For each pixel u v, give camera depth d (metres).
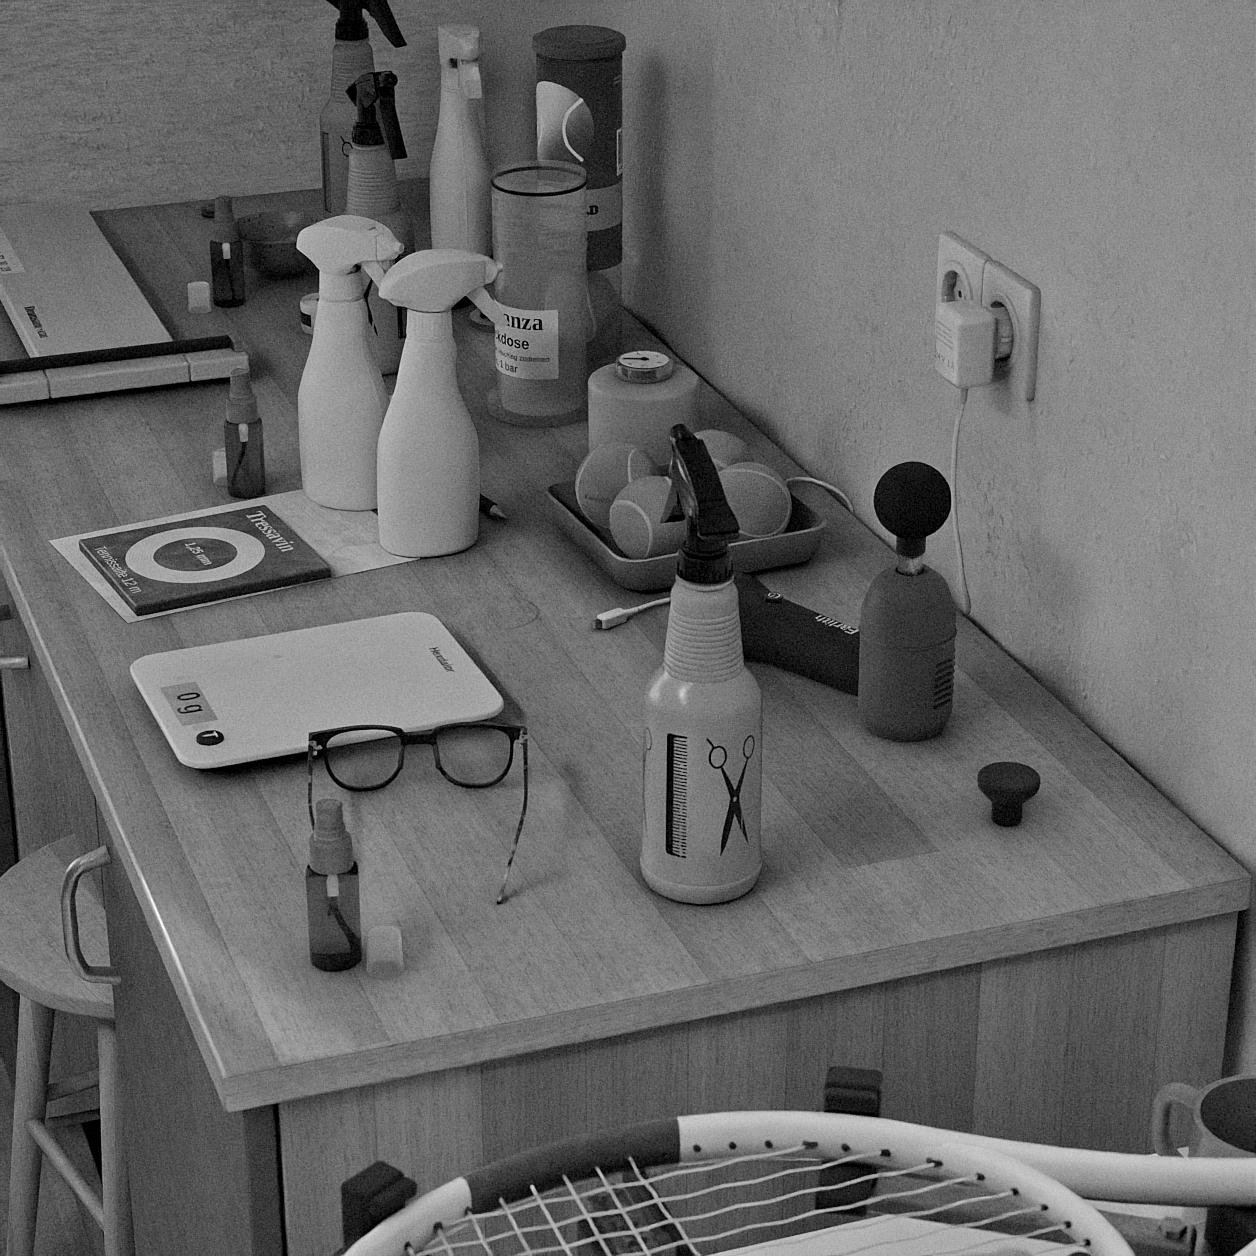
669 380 2.318
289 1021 1.611
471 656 2.031
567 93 2.470
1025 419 1.993
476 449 2.174
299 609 2.101
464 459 2.162
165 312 2.692
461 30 2.735
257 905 1.724
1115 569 1.901
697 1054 1.682
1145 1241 1.209
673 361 2.573
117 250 2.859
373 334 2.519
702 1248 1.742
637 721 1.941
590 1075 1.661
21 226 2.844
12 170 2.943
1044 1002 1.757
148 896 1.736
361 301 2.211
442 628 2.030
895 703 1.897
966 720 1.943
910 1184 1.243
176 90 2.968
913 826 1.811
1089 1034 1.779
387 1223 1.150
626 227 2.715
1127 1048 1.795
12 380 2.454
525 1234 1.691
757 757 1.702
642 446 2.309
